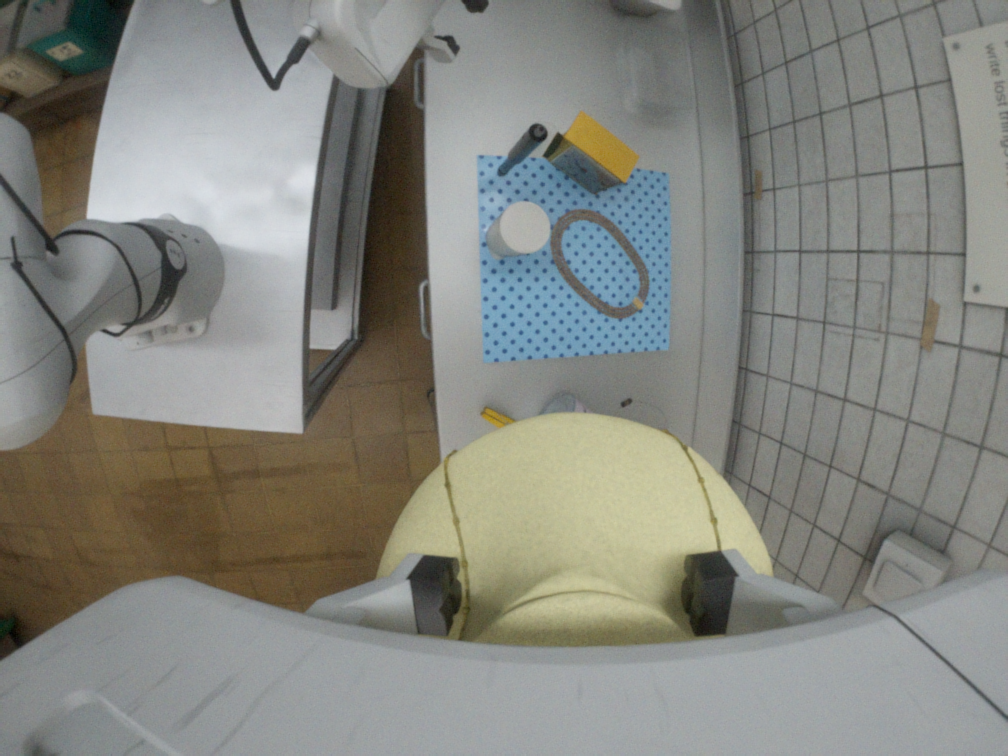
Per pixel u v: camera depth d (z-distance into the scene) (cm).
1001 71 14.2
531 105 53.6
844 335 42.7
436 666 5.1
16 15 38.1
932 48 20.8
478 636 8.3
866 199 36.0
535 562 10.3
